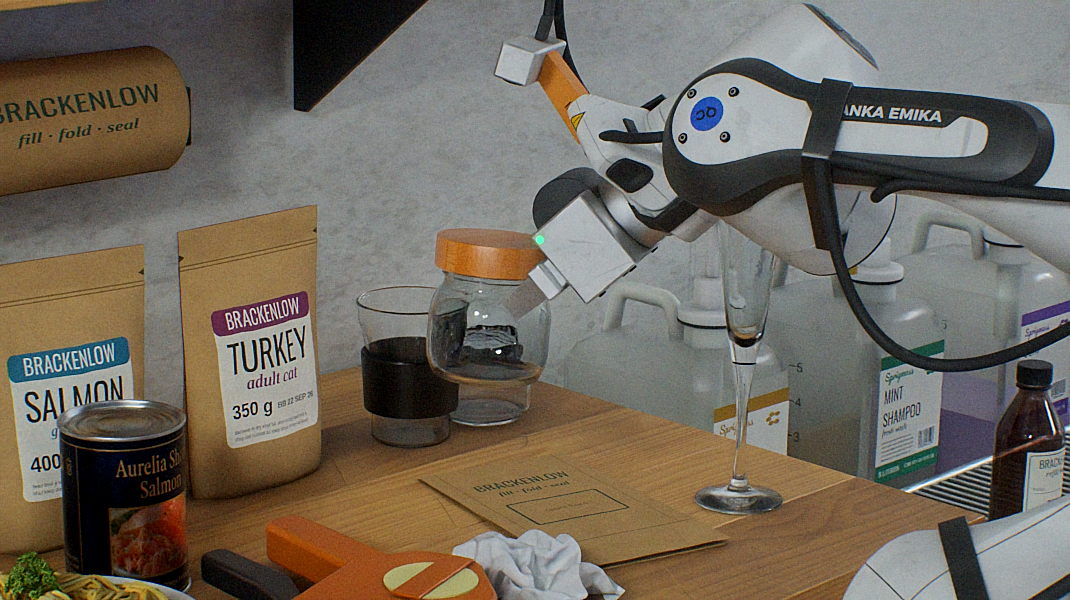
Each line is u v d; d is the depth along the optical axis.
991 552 1.029
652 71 2.248
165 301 1.882
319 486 1.723
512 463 1.777
